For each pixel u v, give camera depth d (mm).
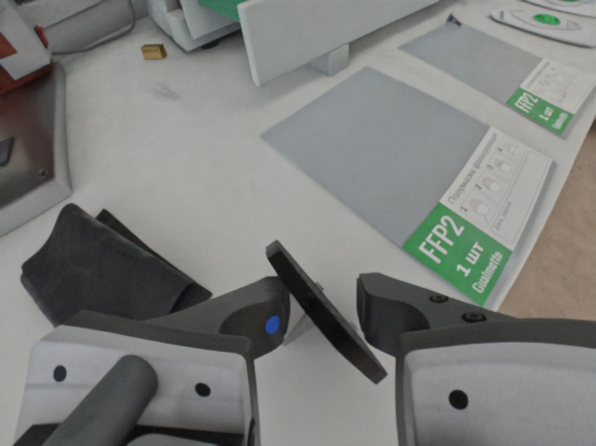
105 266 154
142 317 134
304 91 296
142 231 196
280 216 196
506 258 145
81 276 150
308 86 302
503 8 428
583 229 872
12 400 123
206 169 235
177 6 379
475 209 174
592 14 377
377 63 321
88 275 150
